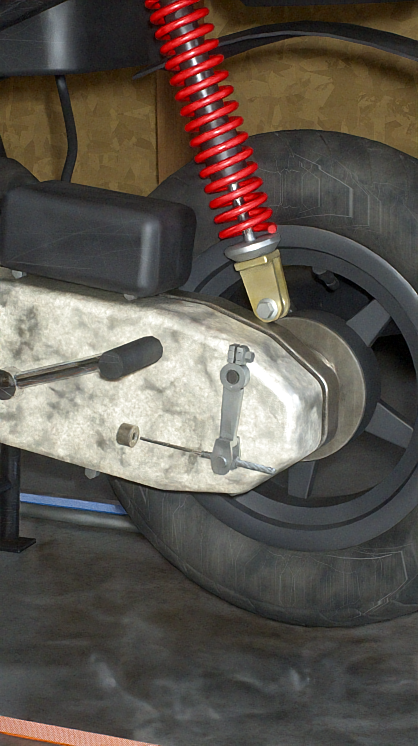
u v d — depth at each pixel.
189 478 1.373
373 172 1.377
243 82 3.742
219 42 1.412
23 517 1.894
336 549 1.463
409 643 1.528
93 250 1.372
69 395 1.406
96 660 1.503
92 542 1.809
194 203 1.443
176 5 1.350
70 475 2.638
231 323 1.375
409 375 3.232
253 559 1.490
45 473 2.651
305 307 1.623
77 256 1.379
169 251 1.374
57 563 1.747
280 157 1.407
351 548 1.456
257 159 1.416
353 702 1.409
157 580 1.694
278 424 1.330
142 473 1.391
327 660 1.494
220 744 1.337
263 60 3.712
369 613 1.455
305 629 1.564
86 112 3.915
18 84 3.972
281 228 1.425
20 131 3.997
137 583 1.687
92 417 1.401
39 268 1.398
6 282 1.420
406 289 1.388
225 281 1.471
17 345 1.418
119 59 1.477
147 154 3.875
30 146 3.994
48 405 1.417
